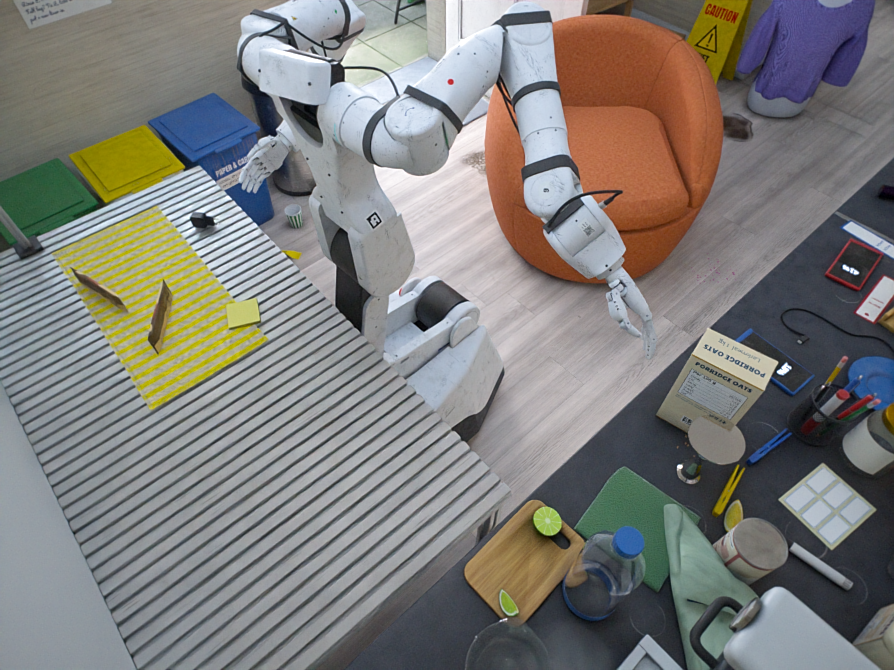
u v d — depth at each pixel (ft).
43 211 6.976
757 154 10.094
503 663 2.919
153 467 4.032
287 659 3.309
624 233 7.360
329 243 4.744
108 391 4.365
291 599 3.495
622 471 3.502
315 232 9.050
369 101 3.318
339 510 3.812
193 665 3.296
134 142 7.768
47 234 5.364
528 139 3.284
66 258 5.163
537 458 6.787
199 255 5.193
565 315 8.039
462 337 6.222
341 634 3.381
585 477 3.493
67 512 3.823
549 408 7.178
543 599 3.063
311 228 9.103
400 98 3.230
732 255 8.684
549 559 3.182
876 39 12.312
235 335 4.647
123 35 7.509
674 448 3.600
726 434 3.143
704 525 3.319
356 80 11.580
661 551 3.213
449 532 3.722
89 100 7.698
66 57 7.242
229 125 7.983
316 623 3.416
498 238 8.940
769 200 9.394
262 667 3.287
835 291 4.337
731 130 10.505
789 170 9.831
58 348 4.607
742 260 8.622
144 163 7.504
